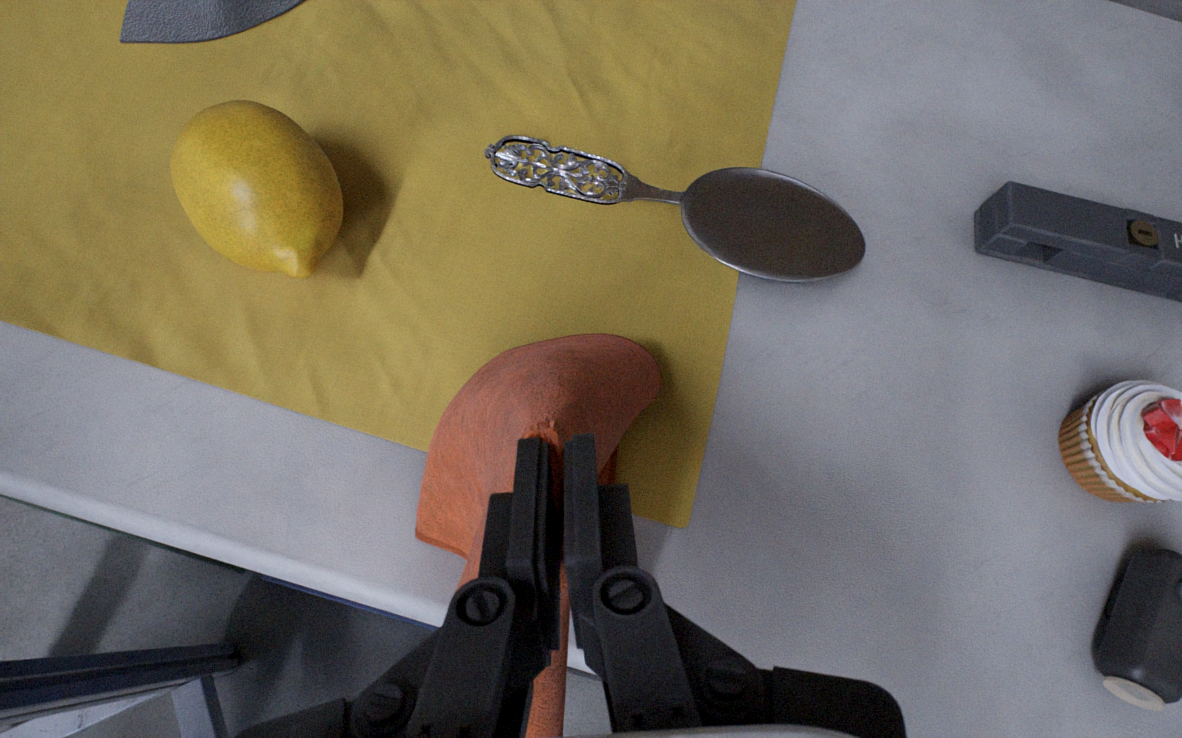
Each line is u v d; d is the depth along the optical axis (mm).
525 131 410
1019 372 385
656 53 446
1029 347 392
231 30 410
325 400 334
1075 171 448
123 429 319
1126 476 328
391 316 355
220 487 314
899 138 442
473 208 385
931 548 341
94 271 346
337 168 386
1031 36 494
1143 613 311
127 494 309
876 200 421
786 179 404
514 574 120
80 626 929
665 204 401
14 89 382
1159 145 466
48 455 311
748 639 315
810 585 327
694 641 111
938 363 382
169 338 337
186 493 312
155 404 325
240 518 310
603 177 400
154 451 317
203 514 309
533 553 121
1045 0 511
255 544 307
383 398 338
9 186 359
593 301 371
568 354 256
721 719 100
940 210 423
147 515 308
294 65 410
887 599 329
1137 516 360
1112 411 337
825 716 101
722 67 448
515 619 114
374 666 950
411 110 407
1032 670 323
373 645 960
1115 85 484
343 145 392
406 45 425
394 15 433
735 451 349
